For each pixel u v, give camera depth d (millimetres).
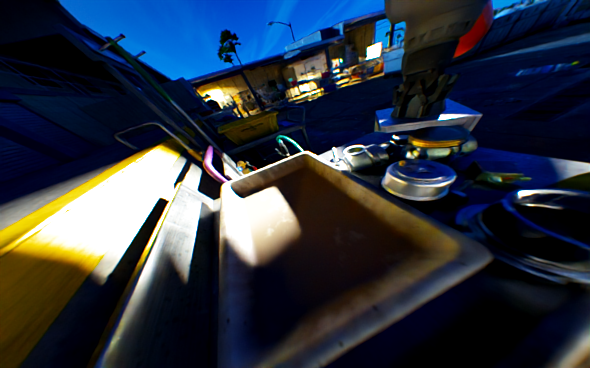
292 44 9239
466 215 186
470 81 2905
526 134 1302
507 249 149
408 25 262
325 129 2895
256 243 266
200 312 197
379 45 8229
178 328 165
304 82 8106
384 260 191
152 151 467
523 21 4634
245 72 9914
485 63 3750
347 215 263
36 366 122
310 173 409
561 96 1642
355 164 346
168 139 628
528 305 141
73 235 189
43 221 176
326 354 112
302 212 298
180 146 688
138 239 258
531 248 130
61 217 190
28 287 140
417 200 202
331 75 7045
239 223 297
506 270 153
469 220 180
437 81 290
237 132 1310
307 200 323
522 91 1979
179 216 285
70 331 146
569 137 1149
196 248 267
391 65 5636
